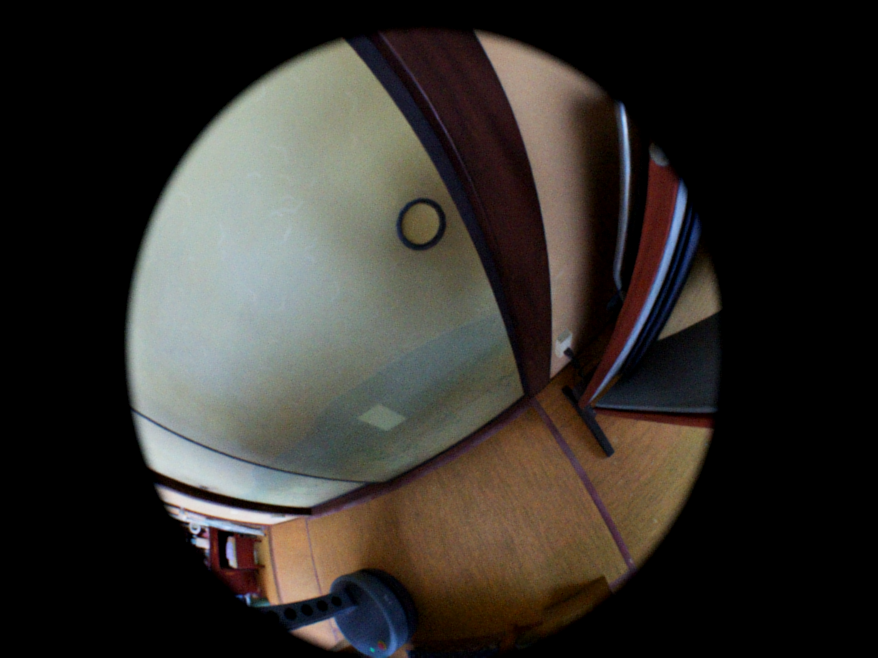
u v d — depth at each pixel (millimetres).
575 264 362
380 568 668
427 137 157
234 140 80
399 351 354
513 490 631
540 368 602
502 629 295
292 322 243
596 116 136
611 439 507
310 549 887
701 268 167
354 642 294
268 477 581
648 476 346
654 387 259
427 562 611
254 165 110
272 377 281
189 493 414
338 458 550
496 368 523
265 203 141
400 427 539
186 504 505
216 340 197
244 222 140
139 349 113
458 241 260
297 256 195
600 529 368
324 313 256
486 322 389
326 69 72
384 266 248
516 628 267
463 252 274
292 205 157
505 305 377
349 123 124
